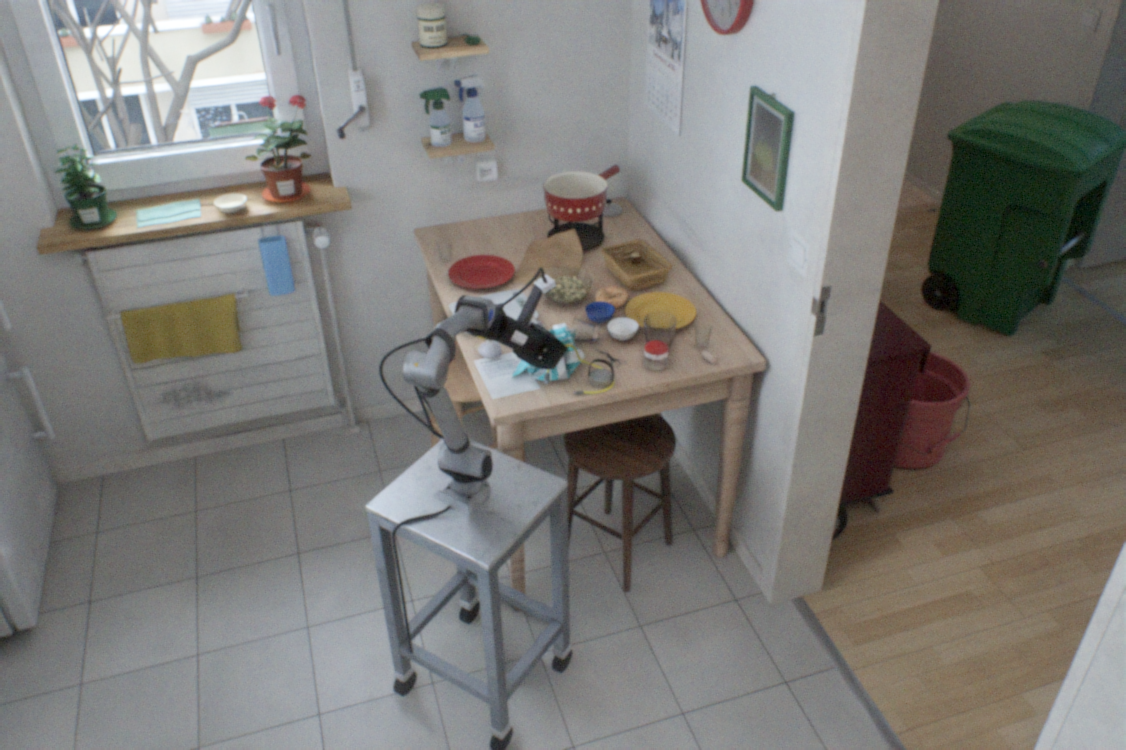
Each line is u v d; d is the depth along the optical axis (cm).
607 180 333.3
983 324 403.4
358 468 333.0
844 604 282.1
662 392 253.7
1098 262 442.2
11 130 265.8
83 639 273.9
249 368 320.1
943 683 259.6
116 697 258.0
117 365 312.8
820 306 224.8
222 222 286.0
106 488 325.6
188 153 293.9
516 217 323.7
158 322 294.7
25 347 299.9
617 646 270.5
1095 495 319.1
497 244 308.2
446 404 197.5
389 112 296.4
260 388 325.4
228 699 257.3
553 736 247.4
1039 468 330.2
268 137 285.4
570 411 247.2
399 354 344.6
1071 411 355.8
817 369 235.7
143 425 318.5
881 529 307.0
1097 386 368.3
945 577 290.4
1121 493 319.7
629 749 244.3
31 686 261.1
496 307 211.9
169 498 321.4
